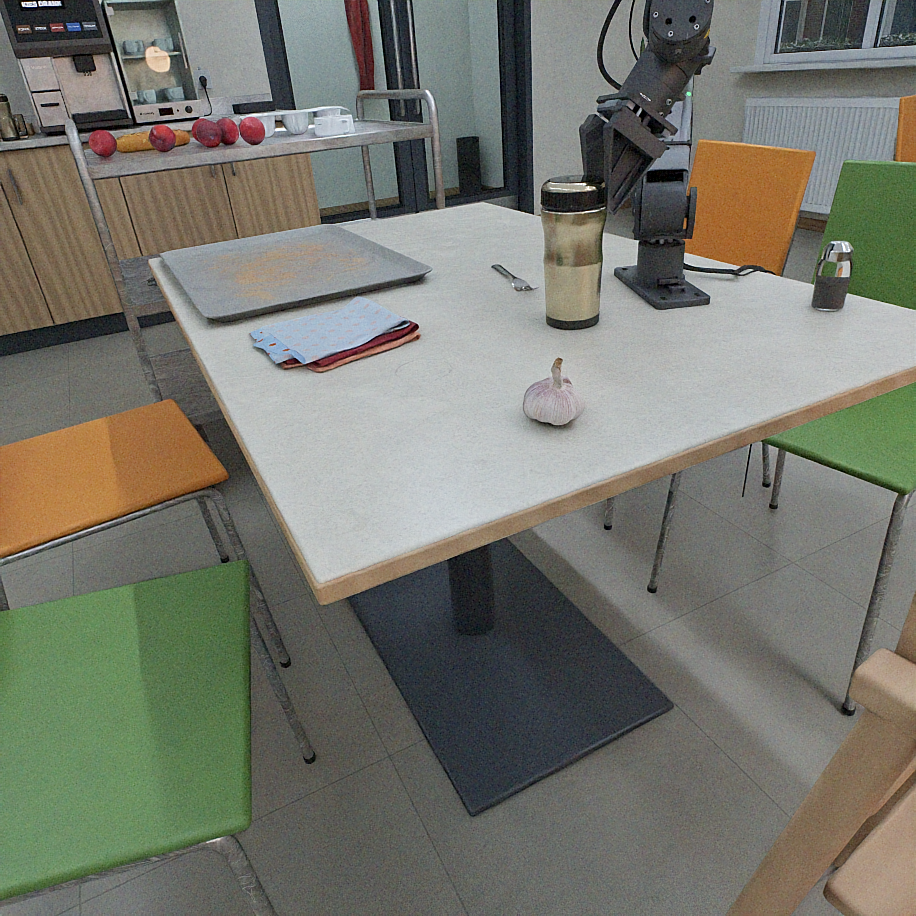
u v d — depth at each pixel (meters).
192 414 1.890
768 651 1.343
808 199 4.030
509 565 1.602
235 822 0.624
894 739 0.349
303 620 1.518
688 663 1.332
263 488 0.605
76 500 1.139
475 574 1.335
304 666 1.400
